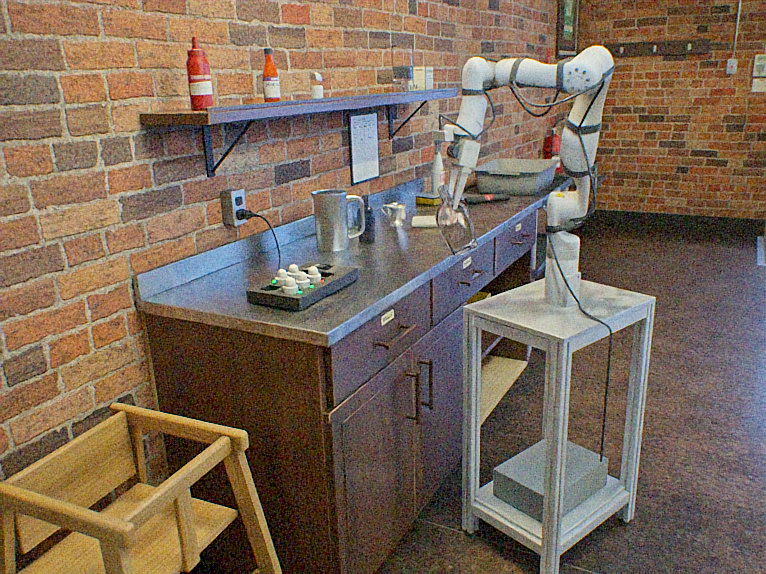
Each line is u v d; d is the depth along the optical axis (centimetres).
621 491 217.7
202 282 190.9
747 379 323.2
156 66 175.0
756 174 578.3
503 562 208.3
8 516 132.9
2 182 142.2
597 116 166.7
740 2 546.7
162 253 184.6
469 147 179.6
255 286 173.5
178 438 187.3
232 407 172.8
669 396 309.2
